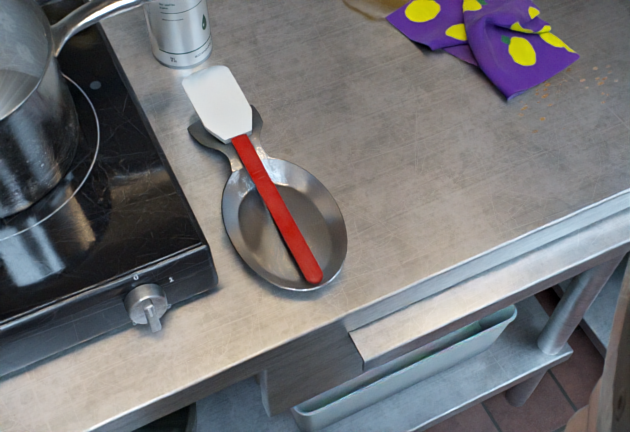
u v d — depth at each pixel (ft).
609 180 2.598
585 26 2.961
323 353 2.511
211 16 2.947
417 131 2.687
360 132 2.680
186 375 2.214
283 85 2.781
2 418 2.143
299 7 2.983
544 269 2.592
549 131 2.699
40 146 2.123
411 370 4.038
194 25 2.671
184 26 2.650
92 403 2.168
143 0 2.161
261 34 2.906
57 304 2.101
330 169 2.596
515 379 4.396
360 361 2.730
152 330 2.182
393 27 2.940
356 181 2.573
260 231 2.459
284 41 2.891
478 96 2.774
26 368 2.216
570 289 3.958
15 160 2.075
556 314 4.177
